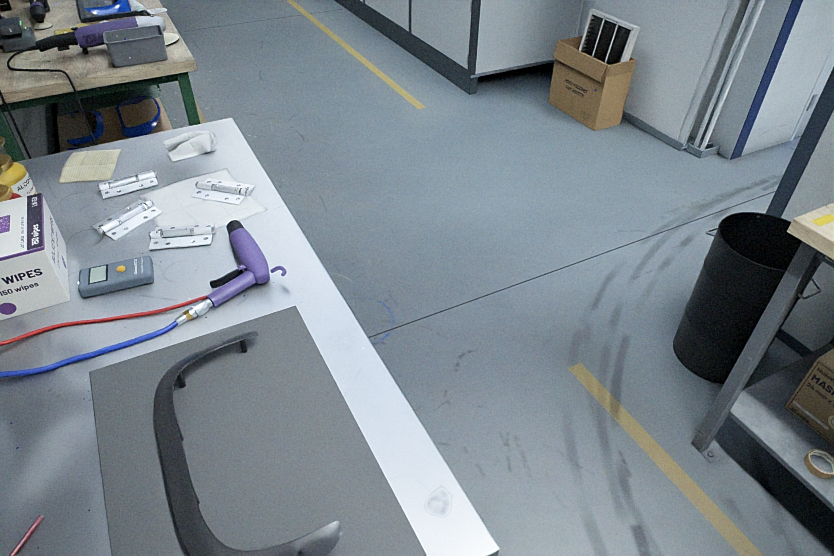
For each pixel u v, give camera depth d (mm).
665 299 2450
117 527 752
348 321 1058
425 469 831
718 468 1839
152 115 3286
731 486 1791
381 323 2322
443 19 4046
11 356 982
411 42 4581
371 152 3395
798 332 2193
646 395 2061
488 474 1818
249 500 785
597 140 3549
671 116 3476
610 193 3086
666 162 3353
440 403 2026
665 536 1668
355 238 2752
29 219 1068
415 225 2839
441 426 1953
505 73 4359
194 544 706
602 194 3077
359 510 776
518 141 3523
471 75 3957
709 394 2066
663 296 2465
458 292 2469
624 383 2102
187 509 732
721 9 3043
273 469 821
